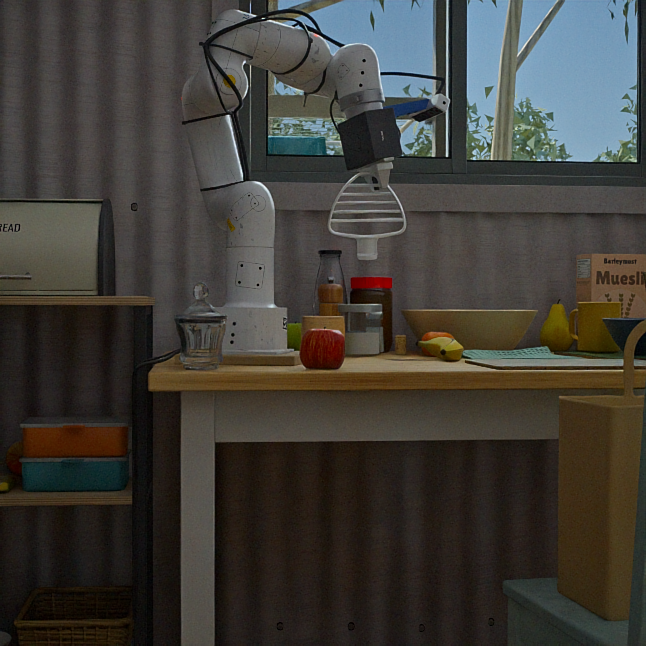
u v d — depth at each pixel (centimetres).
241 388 168.0
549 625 155.7
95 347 243.6
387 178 199.8
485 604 252.1
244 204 189.9
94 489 216.3
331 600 247.9
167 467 245.4
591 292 236.6
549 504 252.1
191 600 172.4
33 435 214.9
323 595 248.6
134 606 190.9
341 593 248.5
